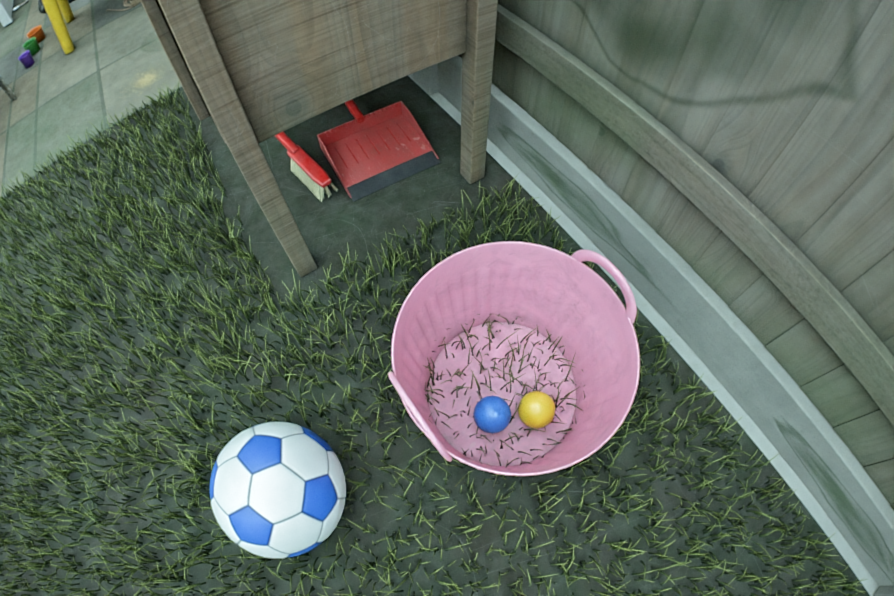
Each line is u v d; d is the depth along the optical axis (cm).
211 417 83.3
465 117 94.8
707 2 51.5
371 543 73.7
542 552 73.3
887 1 32.0
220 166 114.4
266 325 93.0
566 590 70.1
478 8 70.4
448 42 76.5
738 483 78.0
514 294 85.2
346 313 94.6
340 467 69.5
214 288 96.9
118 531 69.1
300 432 67.6
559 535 74.7
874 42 35.9
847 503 67.1
